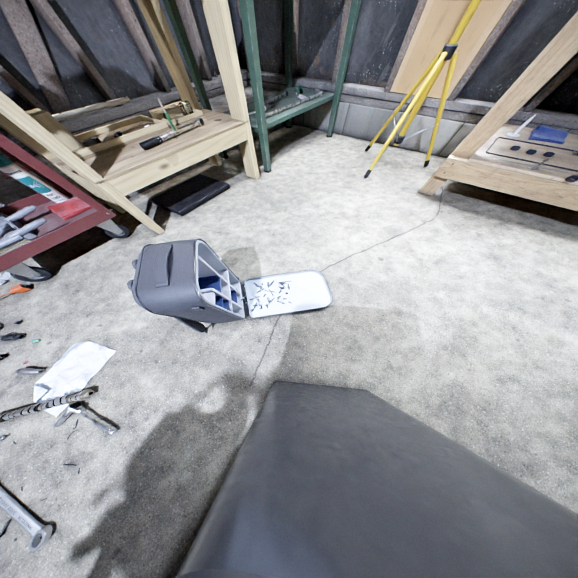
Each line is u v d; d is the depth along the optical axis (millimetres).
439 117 840
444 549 105
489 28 711
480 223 829
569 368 526
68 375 546
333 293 666
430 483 158
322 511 122
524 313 611
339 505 128
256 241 805
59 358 573
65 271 746
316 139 1284
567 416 470
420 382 517
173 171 702
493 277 684
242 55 1256
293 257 755
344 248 773
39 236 664
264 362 553
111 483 427
